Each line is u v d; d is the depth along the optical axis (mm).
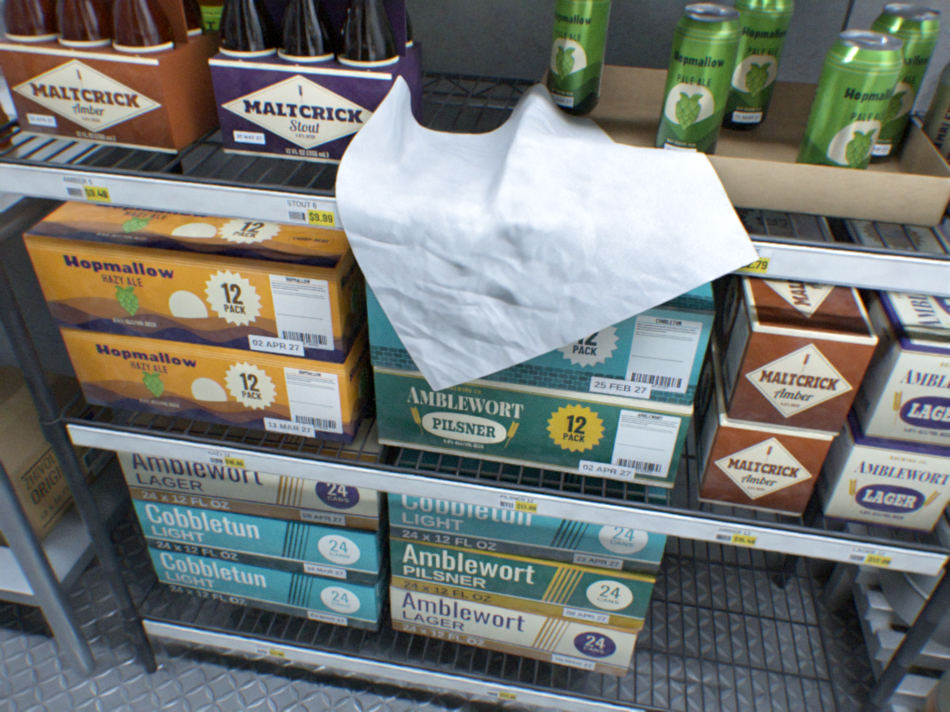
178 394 1040
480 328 824
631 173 742
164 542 1276
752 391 855
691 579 1631
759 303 842
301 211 789
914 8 811
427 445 1022
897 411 837
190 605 1547
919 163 808
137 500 1222
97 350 1021
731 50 764
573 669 1456
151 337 986
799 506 942
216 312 943
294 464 1018
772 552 1629
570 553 1121
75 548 1355
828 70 705
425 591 1233
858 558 937
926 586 1265
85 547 1358
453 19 1119
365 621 1305
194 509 1211
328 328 928
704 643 1509
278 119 819
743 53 882
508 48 1130
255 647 1307
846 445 899
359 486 1020
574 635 1223
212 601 1556
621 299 761
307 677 1429
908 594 1300
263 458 1022
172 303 947
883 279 721
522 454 999
